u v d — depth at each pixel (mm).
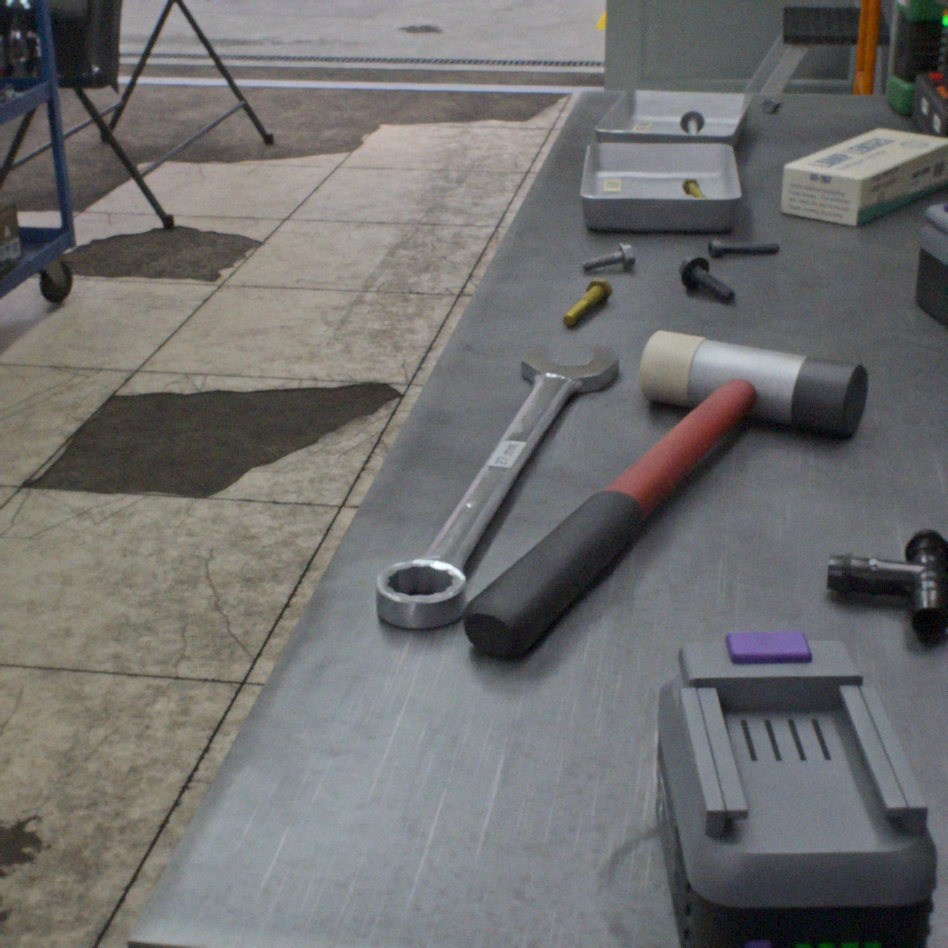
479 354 1063
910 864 500
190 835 607
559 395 970
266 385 3497
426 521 842
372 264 4267
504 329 1106
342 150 5421
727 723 564
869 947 508
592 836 603
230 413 3368
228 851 598
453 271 4204
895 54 4819
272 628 2559
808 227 1315
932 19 1627
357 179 5060
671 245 1276
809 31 4335
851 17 4521
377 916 564
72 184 5059
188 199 4871
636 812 616
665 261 1239
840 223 1321
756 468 896
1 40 4132
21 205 4844
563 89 6224
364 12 7935
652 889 575
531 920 561
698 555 804
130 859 2044
